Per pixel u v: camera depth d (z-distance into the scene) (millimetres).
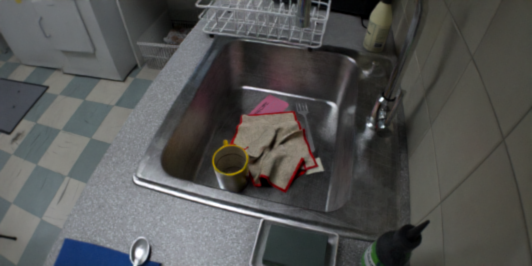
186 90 664
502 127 261
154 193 503
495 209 248
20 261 1201
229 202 493
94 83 2058
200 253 440
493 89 287
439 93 451
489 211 258
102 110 1877
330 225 467
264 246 446
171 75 703
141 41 2076
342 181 594
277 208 488
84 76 2118
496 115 276
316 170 728
